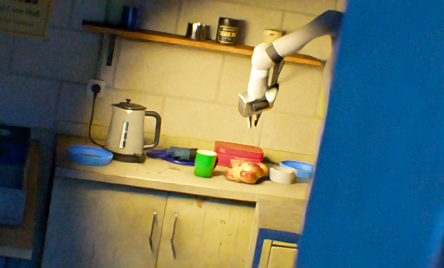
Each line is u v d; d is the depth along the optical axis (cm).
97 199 397.9
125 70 448.6
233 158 440.0
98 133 449.5
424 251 25.3
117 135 416.0
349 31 34.3
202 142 457.2
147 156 433.9
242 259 411.9
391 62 30.2
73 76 445.9
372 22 32.2
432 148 25.7
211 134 460.5
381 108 30.6
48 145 450.9
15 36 438.5
